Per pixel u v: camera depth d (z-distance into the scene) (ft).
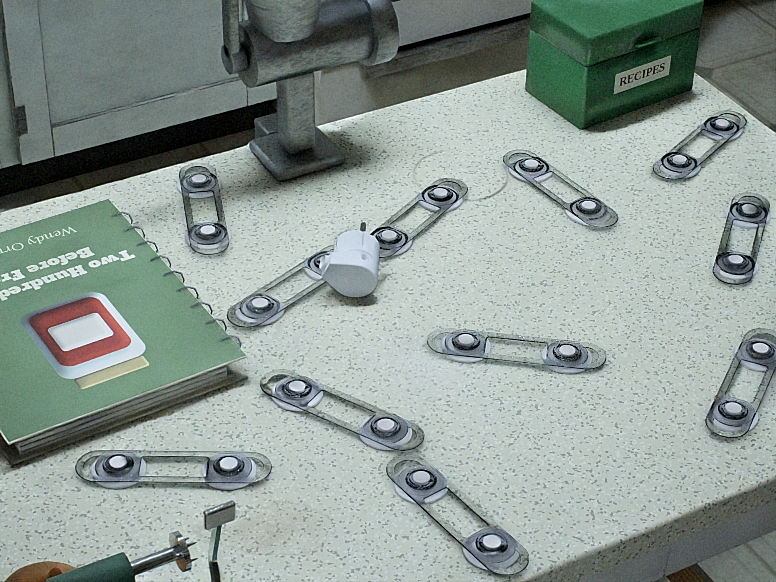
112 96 9.377
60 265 4.952
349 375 4.718
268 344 4.814
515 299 4.993
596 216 5.305
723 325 4.918
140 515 4.289
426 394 4.663
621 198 5.401
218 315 4.910
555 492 4.380
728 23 11.389
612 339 4.860
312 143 5.490
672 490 4.393
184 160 10.010
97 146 9.829
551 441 4.527
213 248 5.144
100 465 4.411
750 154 5.610
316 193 5.391
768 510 4.814
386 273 5.078
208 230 5.174
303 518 4.292
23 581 3.830
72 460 4.438
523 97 5.857
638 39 5.632
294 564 4.171
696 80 5.965
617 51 5.605
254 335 4.844
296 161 5.456
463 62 10.074
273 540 4.232
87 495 4.340
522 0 9.997
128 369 4.602
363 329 4.874
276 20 5.133
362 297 4.987
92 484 4.371
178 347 4.677
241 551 4.201
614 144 5.641
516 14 10.031
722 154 5.607
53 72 9.123
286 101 5.373
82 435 4.499
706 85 5.941
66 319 4.762
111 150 9.889
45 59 9.059
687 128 5.725
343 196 5.381
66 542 4.213
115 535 4.235
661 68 5.765
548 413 4.613
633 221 5.306
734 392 4.693
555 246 5.198
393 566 4.172
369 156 5.559
